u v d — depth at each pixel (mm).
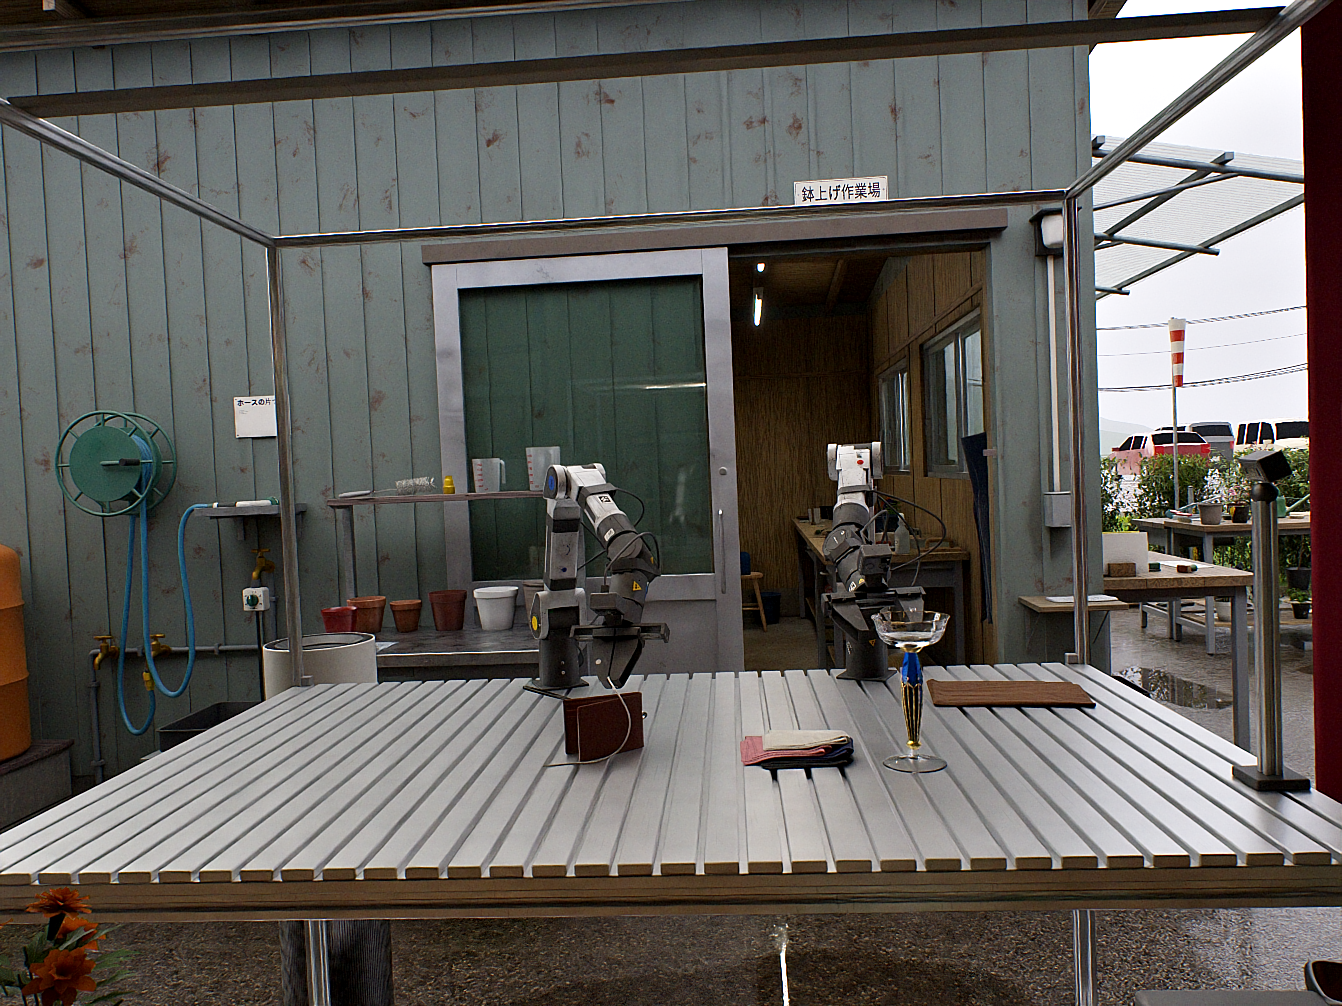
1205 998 536
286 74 3681
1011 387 3507
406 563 3715
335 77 1239
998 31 1185
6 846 1163
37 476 3823
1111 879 996
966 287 4772
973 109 3481
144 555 3619
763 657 6938
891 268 7100
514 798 1253
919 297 6036
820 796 1211
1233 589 3648
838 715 1594
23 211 3787
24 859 1128
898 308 6857
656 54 1212
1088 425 3483
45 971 639
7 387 3820
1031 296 3489
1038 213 3367
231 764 1463
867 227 3468
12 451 3828
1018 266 3489
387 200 3668
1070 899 1010
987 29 1185
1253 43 1209
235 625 3780
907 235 3492
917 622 1266
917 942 2757
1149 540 7346
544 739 1526
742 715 1621
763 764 1339
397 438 3699
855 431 8632
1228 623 6414
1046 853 1009
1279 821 1068
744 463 8723
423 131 3647
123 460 3466
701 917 2967
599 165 3591
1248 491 9462
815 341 8631
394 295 3679
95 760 3820
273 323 1982
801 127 3533
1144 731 1445
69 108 1273
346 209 3682
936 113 3492
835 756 1338
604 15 3575
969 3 3468
